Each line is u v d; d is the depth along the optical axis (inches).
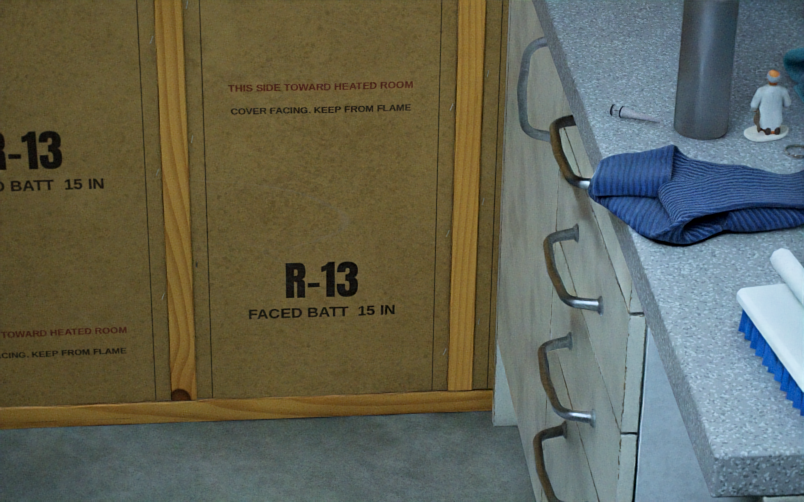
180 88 118.19
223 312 125.43
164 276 124.03
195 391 127.65
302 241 123.59
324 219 123.04
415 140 121.17
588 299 91.10
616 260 87.46
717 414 65.95
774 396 66.87
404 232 123.92
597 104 84.72
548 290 105.62
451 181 122.70
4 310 123.98
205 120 119.49
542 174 106.40
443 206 123.41
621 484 89.05
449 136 121.30
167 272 123.63
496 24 118.24
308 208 122.60
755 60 88.50
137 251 123.03
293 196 122.16
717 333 70.03
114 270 123.47
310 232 123.36
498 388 127.46
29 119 118.41
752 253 74.62
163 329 125.70
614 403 88.92
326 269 124.60
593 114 83.94
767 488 64.83
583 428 96.71
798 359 65.91
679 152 80.13
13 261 122.53
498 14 117.96
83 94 118.00
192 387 127.50
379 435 127.77
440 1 117.28
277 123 119.90
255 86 118.71
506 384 127.37
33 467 124.52
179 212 121.84
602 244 90.50
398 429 128.34
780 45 89.83
